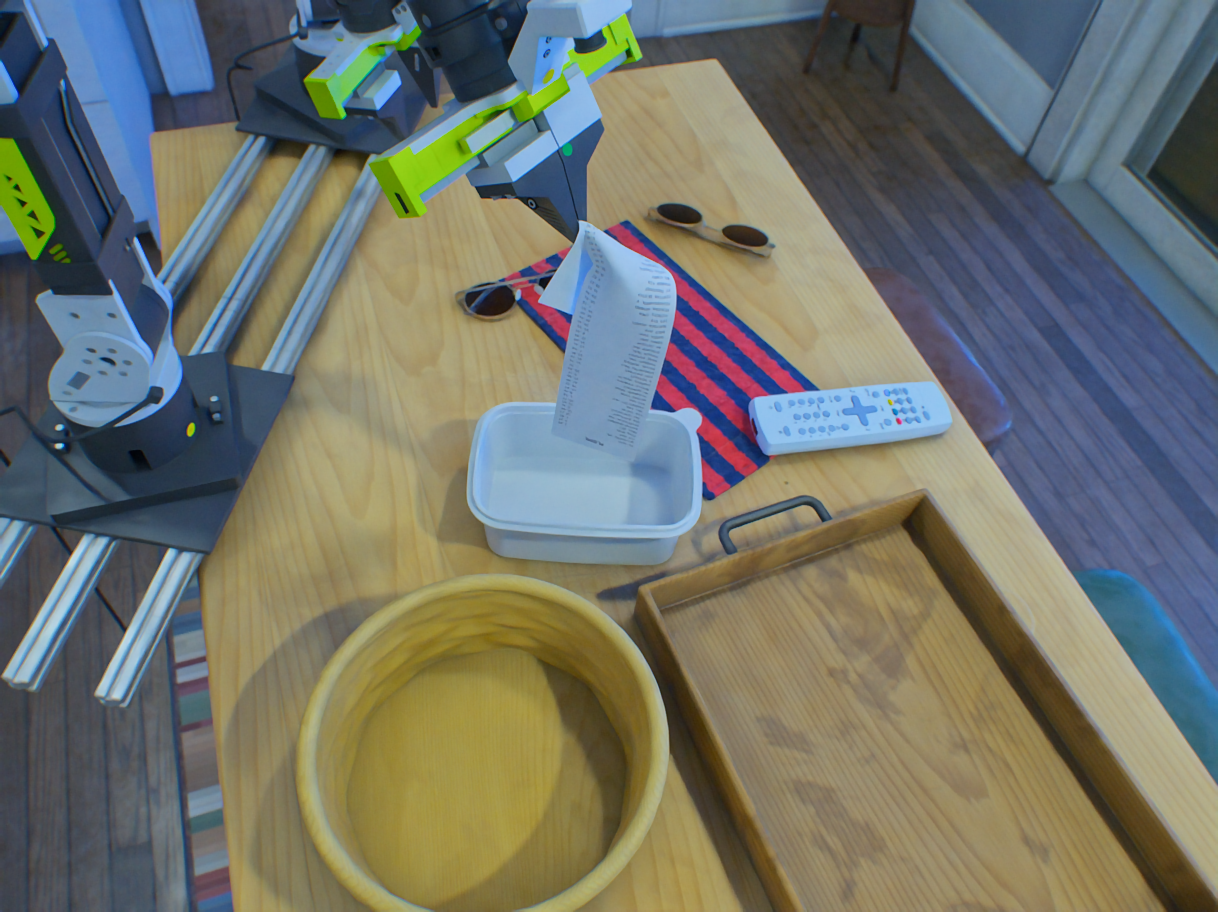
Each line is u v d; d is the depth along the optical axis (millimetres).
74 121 607
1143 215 2535
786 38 3023
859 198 2580
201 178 1075
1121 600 1156
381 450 874
